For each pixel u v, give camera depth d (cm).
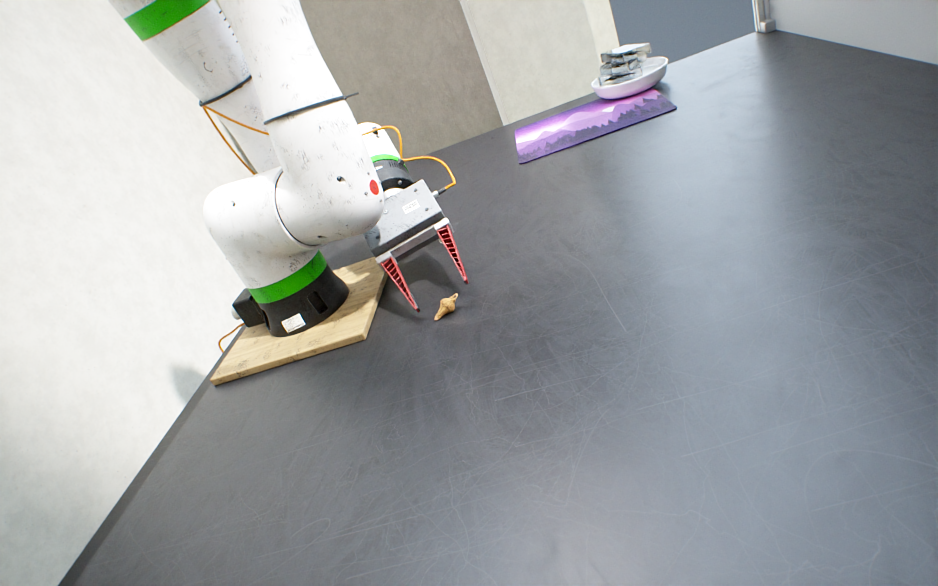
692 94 124.4
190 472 71.0
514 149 139.2
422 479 55.0
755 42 140.7
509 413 58.5
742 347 54.2
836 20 115.7
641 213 85.4
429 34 156.4
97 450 108.4
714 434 46.9
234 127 89.5
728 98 113.9
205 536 59.7
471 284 86.3
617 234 82.6
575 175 109.0
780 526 38.6
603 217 89.1
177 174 154.8
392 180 91.2
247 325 96.6
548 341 66.6
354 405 70.2
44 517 95.7
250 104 87.8
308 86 72.2
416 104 166.3
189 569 56.3
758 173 82.5
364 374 75.5
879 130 80.0
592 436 51.7
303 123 72.5
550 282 78.0
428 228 87.8
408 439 60.9
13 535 90.4
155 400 125.0
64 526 98.4
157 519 65.2
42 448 98.8
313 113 72.6
